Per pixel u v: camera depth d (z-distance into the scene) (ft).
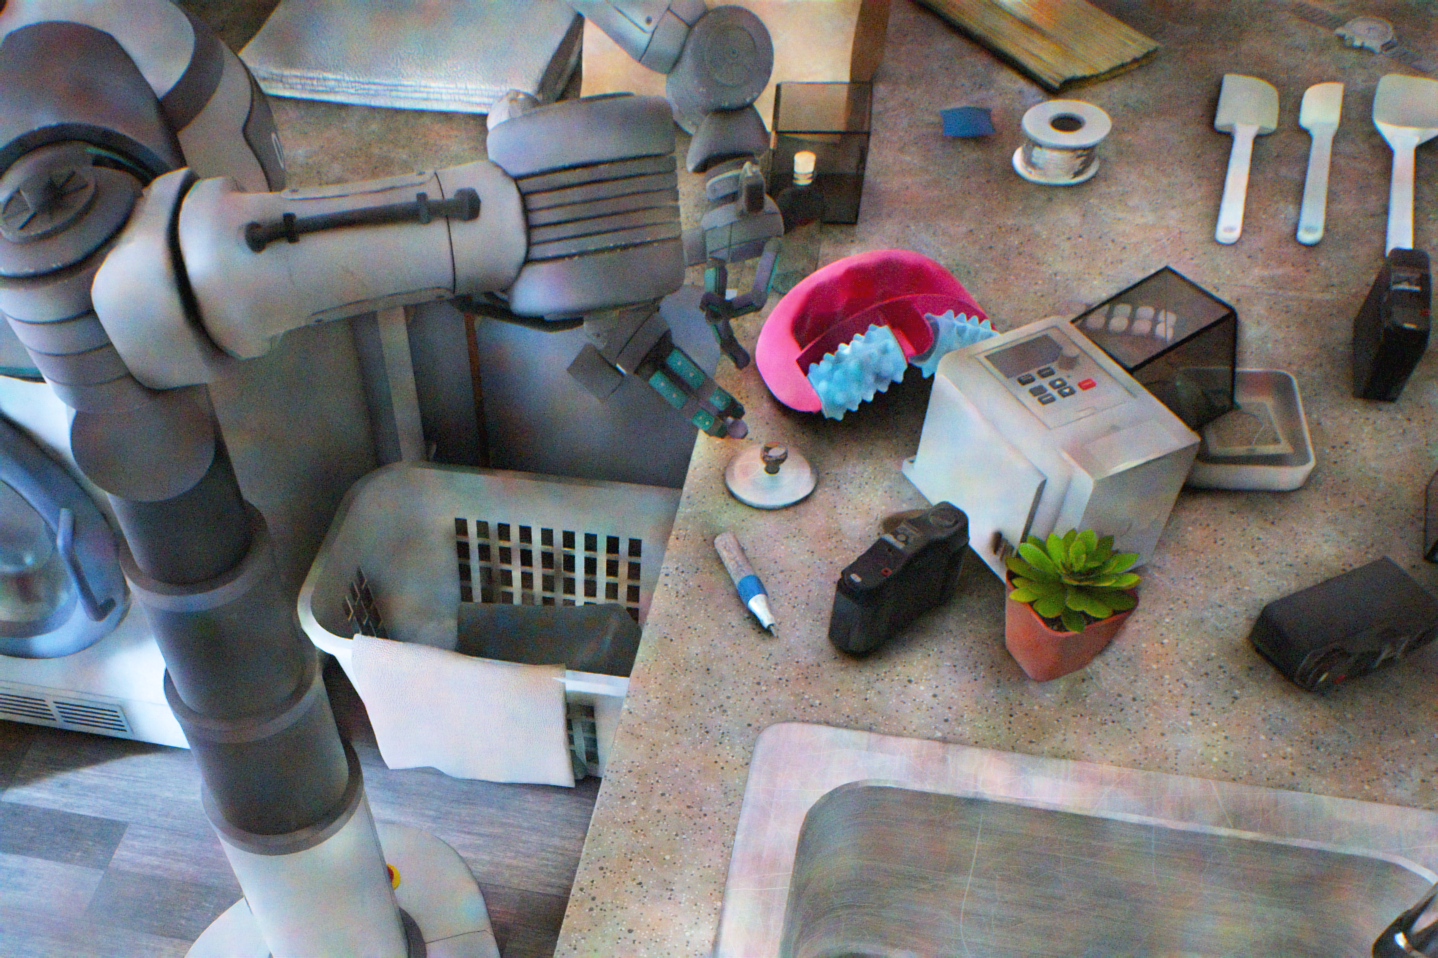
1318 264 3.446
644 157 1.881
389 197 1.919
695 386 2.634
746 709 2.815
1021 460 2.743
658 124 1.867
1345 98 3.827
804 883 2.840
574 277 1.917
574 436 6.807
